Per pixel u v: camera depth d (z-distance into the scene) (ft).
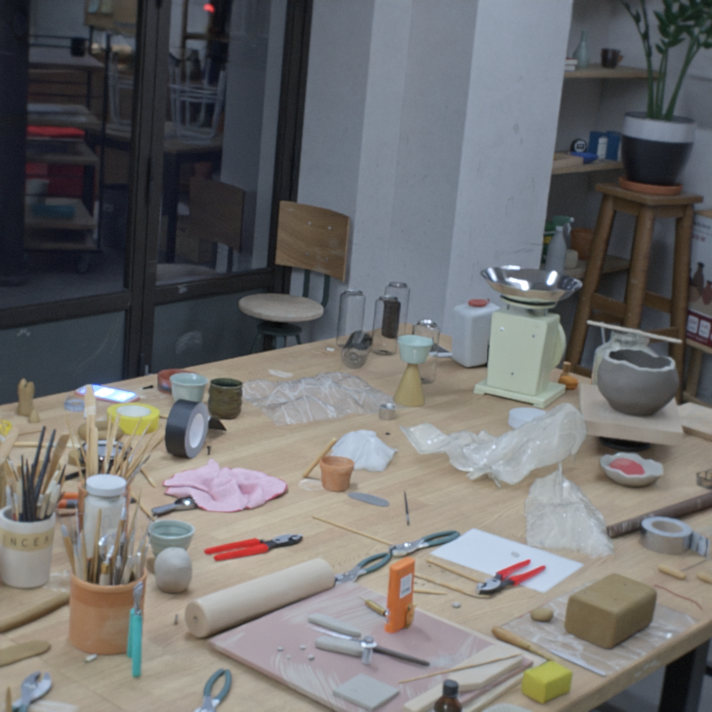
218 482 9.889
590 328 23.073
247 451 10.863
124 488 8.517
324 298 18.430
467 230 18.476
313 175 18.728
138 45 16.499
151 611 8.194
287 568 8.444
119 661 7.606
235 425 11.409
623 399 11.407
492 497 10.405
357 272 18.652
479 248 18.769
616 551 9.649
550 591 8.943
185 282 17.896
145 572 7.743
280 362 13.200
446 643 8.000
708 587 9.214
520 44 18.342
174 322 17.985
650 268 22.194
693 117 21.345
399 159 18.675
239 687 7.460
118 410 11.166
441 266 18.472
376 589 8.746
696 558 9.655
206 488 9.951
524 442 10.747
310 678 7.482
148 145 16.881
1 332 16.051
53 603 8.065
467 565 9.205
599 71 20.278
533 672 7.624
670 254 21.930
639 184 20.040
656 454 11.658
